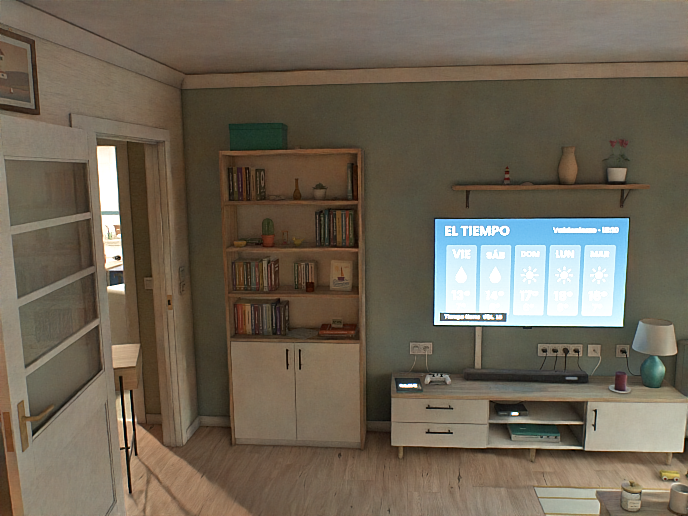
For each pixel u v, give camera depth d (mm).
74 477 2364
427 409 3611
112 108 2982
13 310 1894
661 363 3605
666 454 3560
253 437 3912
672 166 3679
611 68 3599
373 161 3860
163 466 3657
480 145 3777
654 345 3524
